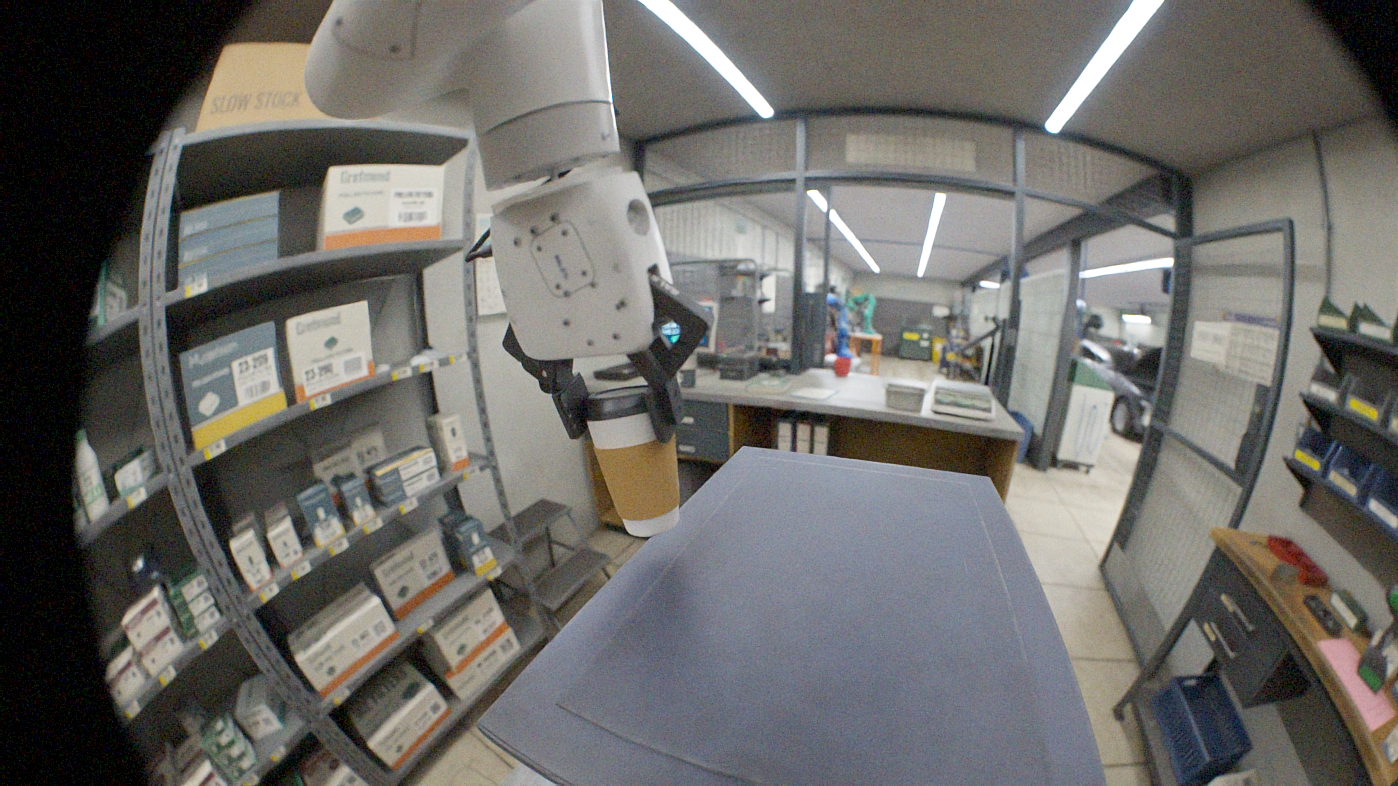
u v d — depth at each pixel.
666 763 0.157
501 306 1.417
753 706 0.191
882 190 2.987
